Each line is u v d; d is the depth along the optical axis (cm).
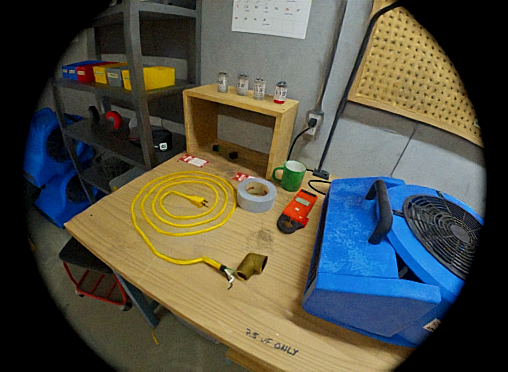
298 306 41.8
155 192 66.0
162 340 100.6
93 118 108.8
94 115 106.6
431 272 29.4
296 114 82.8
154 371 87.0
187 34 83.7
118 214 56.3
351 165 83.7
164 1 79.0
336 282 33.3
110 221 53.8
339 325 37.5
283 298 43.0
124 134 107.1
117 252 46.6
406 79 58.5
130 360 88.6
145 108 70.8
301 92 77.5
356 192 53.3
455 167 65.5
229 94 74.9
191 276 44.7
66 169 140.5
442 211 43.4
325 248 40.5
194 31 77.9
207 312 38.8
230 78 86.6
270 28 69.8
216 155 90.8
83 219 52.8
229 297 41.9
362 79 64.4
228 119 97.6
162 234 52.9
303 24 64.8
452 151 63.7
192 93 73.0
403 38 52.9
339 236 42.0
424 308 27.0
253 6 67.8
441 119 59.1
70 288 111.8
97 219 53.6
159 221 56.4
